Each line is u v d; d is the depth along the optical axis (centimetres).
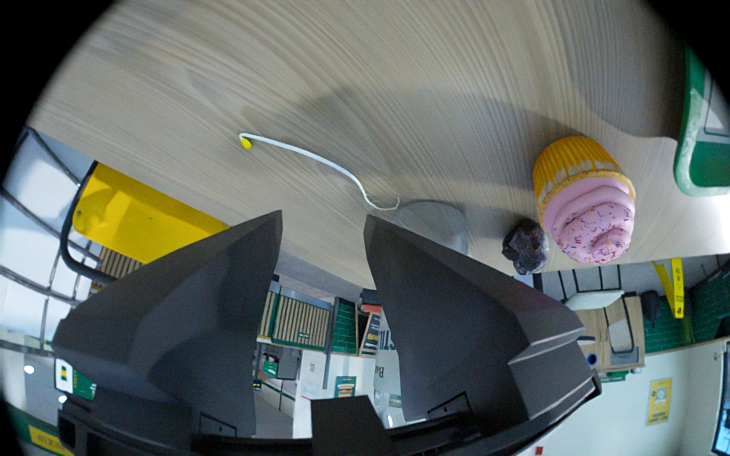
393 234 6.7
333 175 13.1
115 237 19.4
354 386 367.3
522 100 6.2
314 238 21.7
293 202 16.1
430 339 5.5
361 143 10.5
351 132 9.8
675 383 108.4
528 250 13.5
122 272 115.5
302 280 293.3
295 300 296.3
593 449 174.2
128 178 19.2
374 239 8.1
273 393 537.6
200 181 12.7
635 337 157.3
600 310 200.8
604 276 160.7
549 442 224.9
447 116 8.2
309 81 6.8
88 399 102.5
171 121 6.8
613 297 96.8
